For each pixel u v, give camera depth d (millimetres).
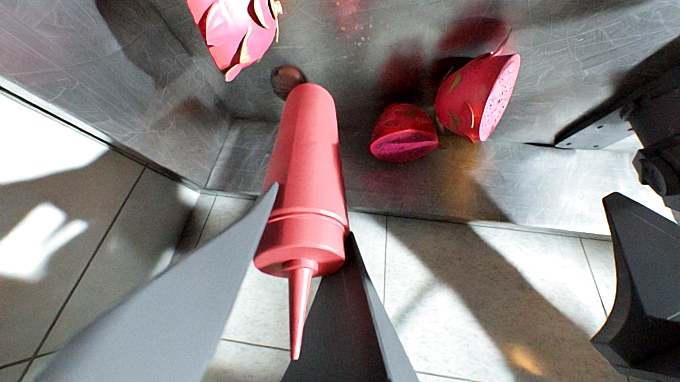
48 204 170
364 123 335
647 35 179
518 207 287
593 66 209
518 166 313
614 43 188
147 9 203
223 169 321
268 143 341
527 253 290
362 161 323
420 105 285
